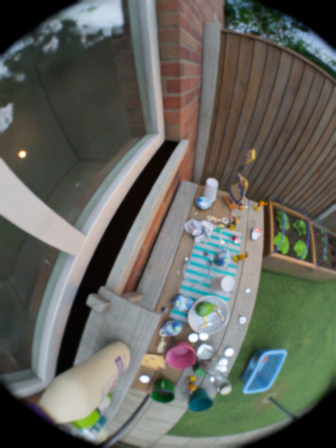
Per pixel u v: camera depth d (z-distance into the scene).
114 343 0.176
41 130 0.745
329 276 0.822
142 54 0.213
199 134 0.958
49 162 1.015
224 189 1.452
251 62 0.332
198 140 1.012
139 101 0.441
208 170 1.302
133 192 0.443
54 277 0.251
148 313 0.226
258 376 0.610
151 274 0.568
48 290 0.232
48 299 0.220
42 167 0.949
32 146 0.731
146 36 0.145
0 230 0.582
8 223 0.676
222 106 0.705
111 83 0.549
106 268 0.325
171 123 0.511
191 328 0.447
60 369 0.145
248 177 1.161
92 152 1.256
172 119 0.491
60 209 1.056
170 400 0.208
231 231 0.648
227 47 0.296
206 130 0.904
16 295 0.587
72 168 1.360
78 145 1.196
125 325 0.212
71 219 0.404
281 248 0.972
